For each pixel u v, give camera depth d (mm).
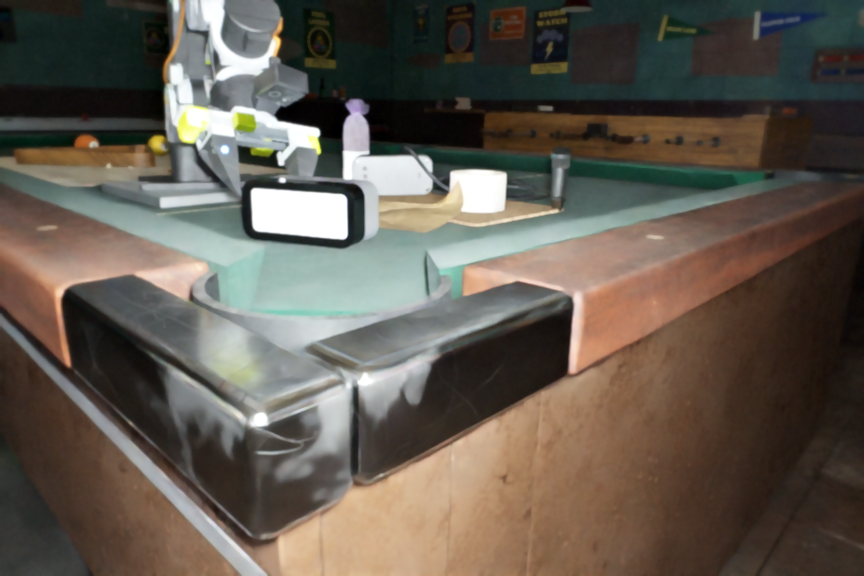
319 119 6855
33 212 537
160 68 5508
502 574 367
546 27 5890
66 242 422
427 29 6951
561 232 505
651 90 5294
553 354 315
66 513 503
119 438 349
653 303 399
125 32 5240
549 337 309
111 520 404
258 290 461
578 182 1262
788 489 1509
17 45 4711
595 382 406
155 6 5370
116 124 3870
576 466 411
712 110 4976
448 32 6747
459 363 258
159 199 819
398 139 7619
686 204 685
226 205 864
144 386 248
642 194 1086
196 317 270
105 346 275
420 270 529
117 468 370
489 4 6303
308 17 6486
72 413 425
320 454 210
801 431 1047
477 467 322
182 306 285
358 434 228
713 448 655
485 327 271
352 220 585
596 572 479
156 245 419
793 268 752
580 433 405
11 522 811
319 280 491
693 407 574
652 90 5288
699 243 464
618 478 472
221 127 621
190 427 221
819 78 4407
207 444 212
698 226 537
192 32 857
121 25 5206
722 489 723
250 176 1013
